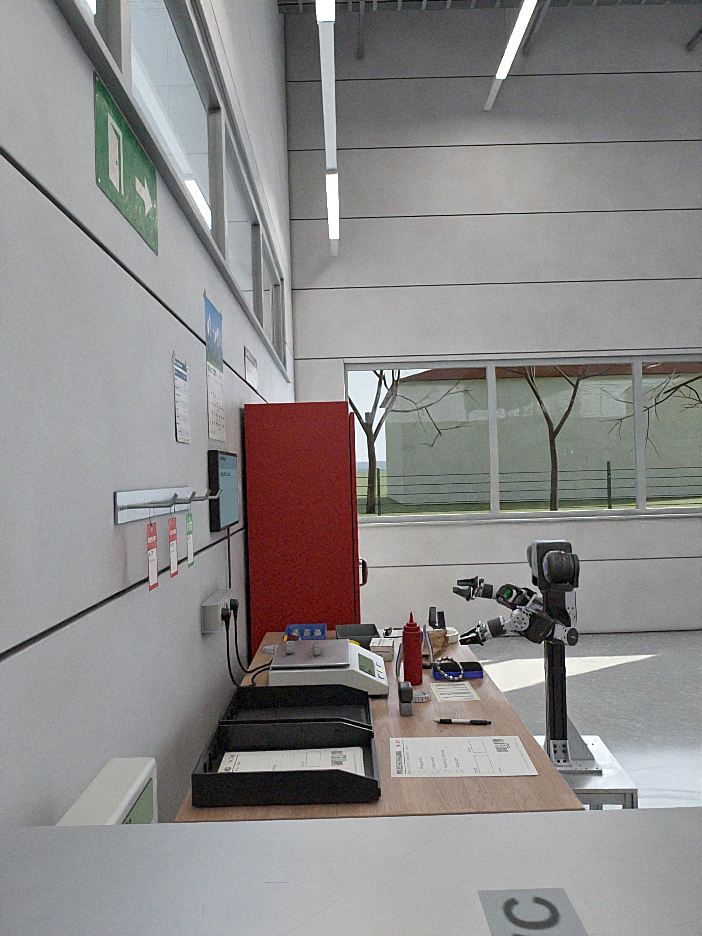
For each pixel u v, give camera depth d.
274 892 0.196
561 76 6.210
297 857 0.213
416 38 6.210
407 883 0.198
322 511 2.818
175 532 1.490
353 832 0.227
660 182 6.208
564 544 2.366
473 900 0.189
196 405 1.985
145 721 1.397
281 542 2.817
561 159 6.208
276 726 1.539
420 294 6.203
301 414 2.819
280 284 5.379
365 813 1.253
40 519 0.943
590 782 2.231
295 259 6.203
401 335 6.202
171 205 1.750
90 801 0.856
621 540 6.198
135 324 1.412
